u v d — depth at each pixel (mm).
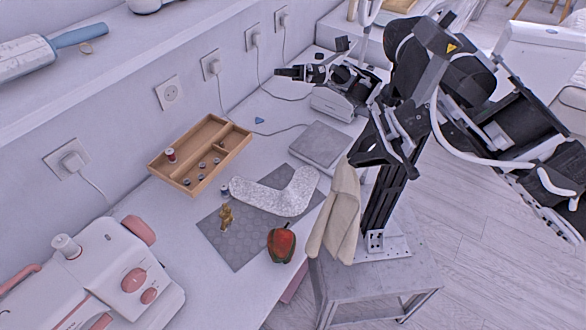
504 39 1572
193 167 954
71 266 533
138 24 646
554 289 1537
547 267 1609
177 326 732
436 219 1784
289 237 810
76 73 531
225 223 862
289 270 822
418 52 623
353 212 549
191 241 872
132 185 990
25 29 593
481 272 1587
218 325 735
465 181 1963
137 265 583
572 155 370
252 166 1050
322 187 997
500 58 394
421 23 371
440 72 391
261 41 1175
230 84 1185
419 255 1145
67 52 573
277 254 794
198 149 946
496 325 1429
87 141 798
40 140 702
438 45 356
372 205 1048
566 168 374
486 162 399
